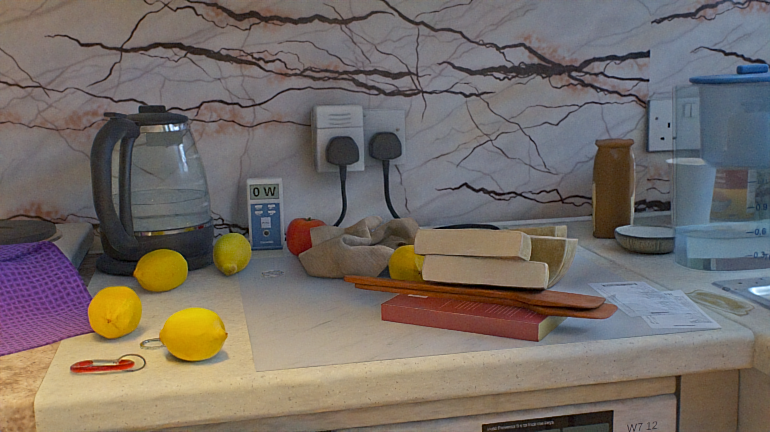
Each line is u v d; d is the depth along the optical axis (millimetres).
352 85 1404
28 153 1324
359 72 1403
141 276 1092
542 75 1464
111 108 1337
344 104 1383
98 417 785
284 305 1042
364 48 1398
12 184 1327
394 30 1403
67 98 1322
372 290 1026
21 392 796
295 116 1394
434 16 1412
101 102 1333
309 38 1378
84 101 1328
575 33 1463
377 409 910
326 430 904
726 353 903
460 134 1453
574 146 1496
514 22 1439
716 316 961
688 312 971
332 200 1428
